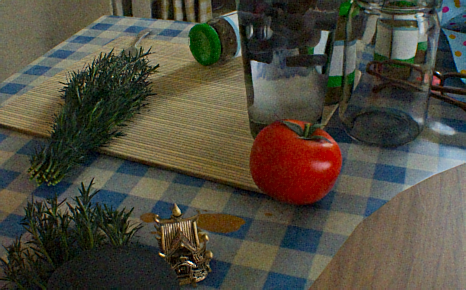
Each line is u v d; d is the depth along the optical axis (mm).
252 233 416
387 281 340
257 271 382
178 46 712
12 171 489
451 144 514
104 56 628
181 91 605
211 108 571
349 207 439
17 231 420
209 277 378
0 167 494
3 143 529
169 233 365
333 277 344
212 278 378
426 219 389
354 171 481
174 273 322
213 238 412
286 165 409
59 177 455
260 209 440
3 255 397
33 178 479
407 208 400
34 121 555
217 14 2077
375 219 390
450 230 378
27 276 346
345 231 415
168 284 315
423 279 340
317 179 413
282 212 436
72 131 489
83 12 1991
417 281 339
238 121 548
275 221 427
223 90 605
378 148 511
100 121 500
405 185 462
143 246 405
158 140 521
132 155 500
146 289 308
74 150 479
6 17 1951
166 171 486
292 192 416
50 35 2010
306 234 414
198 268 374
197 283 374
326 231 416
